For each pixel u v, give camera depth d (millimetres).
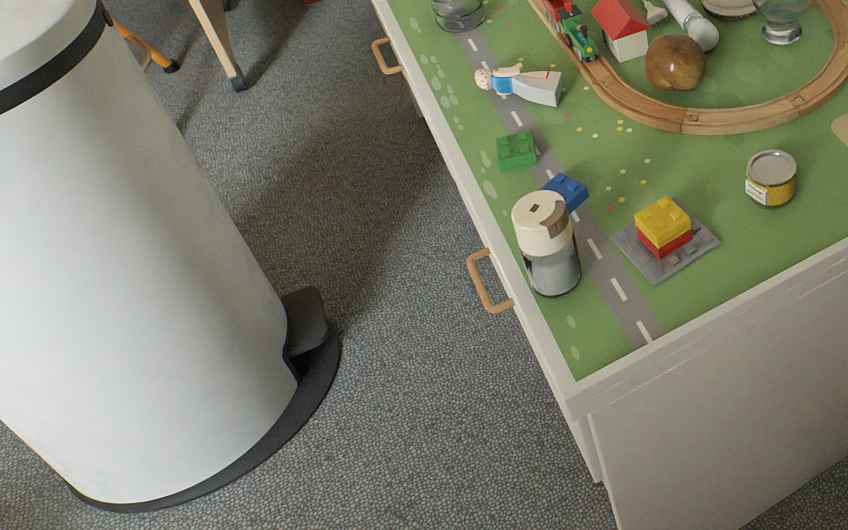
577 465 1242
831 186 1036
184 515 1188
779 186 987
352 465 1243
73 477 1144
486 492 1211
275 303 1295
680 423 934
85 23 929
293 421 1287
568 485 1219
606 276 929
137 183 999
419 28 1307
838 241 967
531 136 1083
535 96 1150
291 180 1708
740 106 1157
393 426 1291
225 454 1212
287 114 1870
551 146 1095
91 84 931
